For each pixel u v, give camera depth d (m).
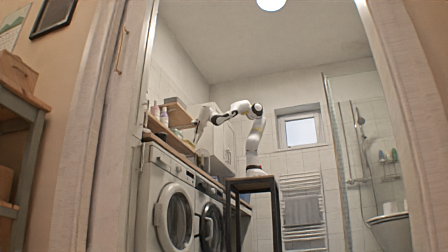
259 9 3.372
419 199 0.710
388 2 0.949
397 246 1.894
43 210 1.076
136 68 1.285
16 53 1.609
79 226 0.999
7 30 1.776
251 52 4.061
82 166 1.083
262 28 3.650
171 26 3.603
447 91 0.788
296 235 3.393
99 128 1.199
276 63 4.274
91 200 1.098
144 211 1.609
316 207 3.434
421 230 0.699
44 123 1.265
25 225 1.078
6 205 0.979
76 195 1.036
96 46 1.331
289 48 3.980
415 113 0.788
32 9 1.771
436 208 0.675
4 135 1.341
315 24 3.566
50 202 1.080
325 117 3.954
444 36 0.854
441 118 0.745
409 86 0.823
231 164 3.883
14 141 1.294
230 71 4.444
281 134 4.262
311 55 4.103
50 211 1.063
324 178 3.650
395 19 0.915
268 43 3.897
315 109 4.260
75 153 1.116
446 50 0.835
